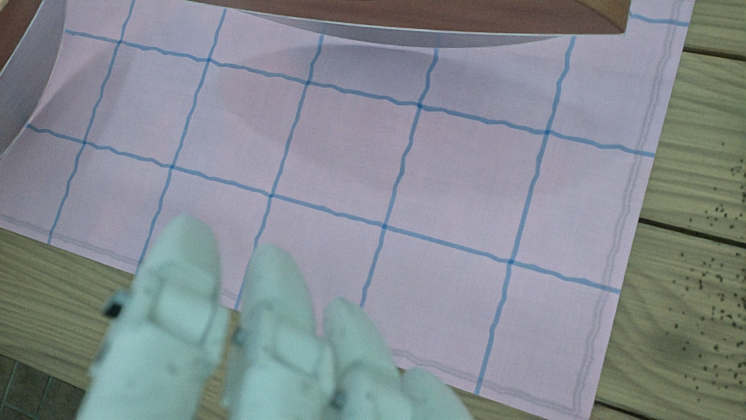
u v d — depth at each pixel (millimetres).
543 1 248
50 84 427
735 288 295
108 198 398
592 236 315
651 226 310
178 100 397
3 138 416
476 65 348
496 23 277
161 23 411
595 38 332
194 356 79
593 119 325
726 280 296
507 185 332
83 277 395
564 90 332
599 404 308
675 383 295
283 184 367
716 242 301
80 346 387
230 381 93
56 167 414
